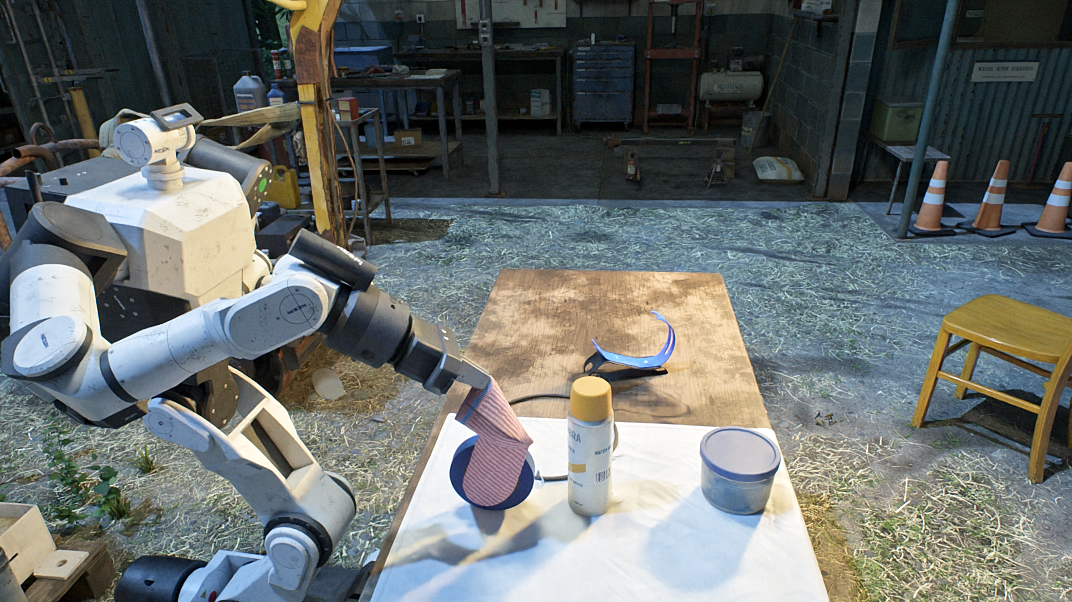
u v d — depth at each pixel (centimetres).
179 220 104.4
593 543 94.0
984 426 253.7
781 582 87.1
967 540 203.5
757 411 121.7
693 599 85.0
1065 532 205.3
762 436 101.5
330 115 252.3
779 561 90.2
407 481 234.2
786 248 425.7
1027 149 531.0
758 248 426.8
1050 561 195.4
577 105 748.7
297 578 132.8
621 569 89.7
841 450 243.6
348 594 168.2
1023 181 543.1
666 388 129.2
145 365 71.9
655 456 110.8
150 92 626.7
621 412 122.4
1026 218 464.5
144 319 108.9
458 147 626.1
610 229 466.2
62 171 112.8
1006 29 710.1
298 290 71.5
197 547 208.6
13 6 463.0
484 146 711.8
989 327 229.5
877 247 423.5
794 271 392.2
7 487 236.1
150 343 72.4
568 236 455.4
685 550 92.4
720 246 431.6
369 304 77.1
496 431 86.6
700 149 675.4
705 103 754.1
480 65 788.9
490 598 86.0
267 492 130.5
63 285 83.0
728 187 549.0
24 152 253.7
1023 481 226.4
